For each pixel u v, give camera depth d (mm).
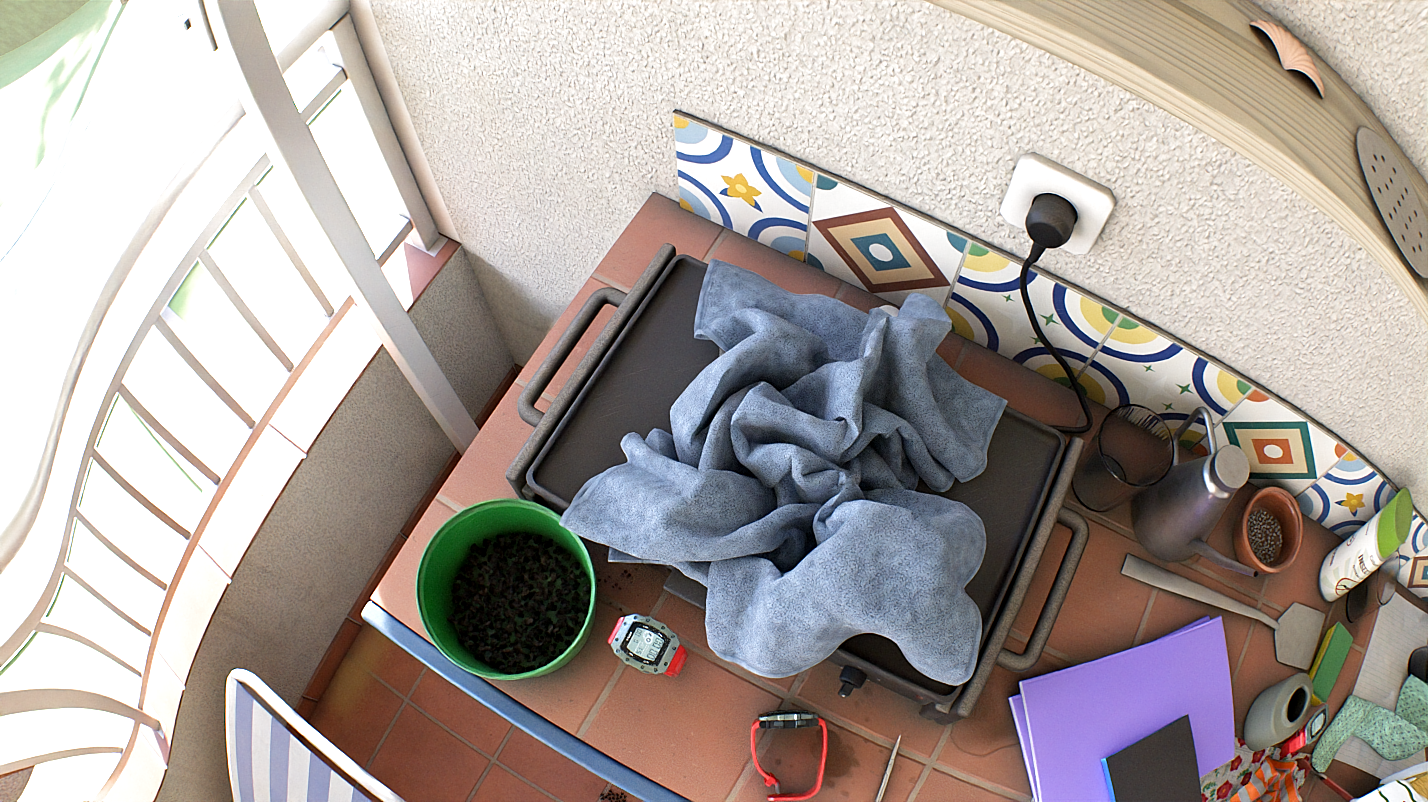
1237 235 589
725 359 728
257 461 1207
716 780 689
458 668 730
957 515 657
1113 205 636
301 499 1244
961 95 641
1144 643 739
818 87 715
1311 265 557
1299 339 625
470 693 720
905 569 600
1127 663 712
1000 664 677
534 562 761
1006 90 613
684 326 809
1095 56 378
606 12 762
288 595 1290
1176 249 642
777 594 617
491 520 751
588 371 777
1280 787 614
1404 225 338
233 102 843
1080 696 700
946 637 593
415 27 929
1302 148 353
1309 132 360
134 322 826
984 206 730
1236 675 713
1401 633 685
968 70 617
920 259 824
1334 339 594
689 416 720
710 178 889
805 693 727
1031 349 845
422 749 1468
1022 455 752
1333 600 726
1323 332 598
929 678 662
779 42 693
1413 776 557
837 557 604
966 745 702
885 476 712
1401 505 582
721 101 792
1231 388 719
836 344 792
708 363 792
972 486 739
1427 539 622
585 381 776
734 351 728
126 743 839
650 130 885
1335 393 638
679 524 664
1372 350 563
